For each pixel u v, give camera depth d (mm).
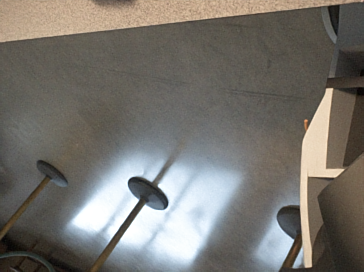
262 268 3227
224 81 1975
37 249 7479
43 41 2532
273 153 2168
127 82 2386
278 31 1624
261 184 2425
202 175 2694
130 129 2748
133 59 2209
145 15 454
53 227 5715
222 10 397
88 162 3496
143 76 2269
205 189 2805
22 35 613
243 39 1740
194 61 1983
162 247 4048
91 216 4500
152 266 4656
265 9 372
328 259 544
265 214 2638
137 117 2598
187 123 2371
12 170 4791
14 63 2922
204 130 2335
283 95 1847
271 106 1933
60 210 4948
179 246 3797
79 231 5178
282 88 1821
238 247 3180
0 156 4644
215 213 2977
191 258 3857
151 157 2873
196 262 3865
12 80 3130
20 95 3245
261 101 1943
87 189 3970
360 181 89
